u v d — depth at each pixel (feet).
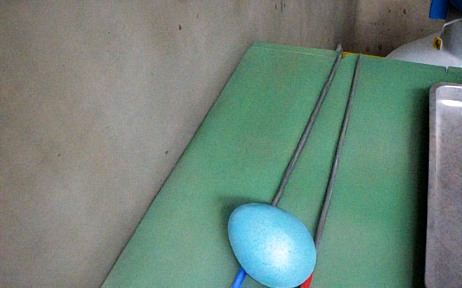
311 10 2.807
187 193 1.311
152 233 1.227
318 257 1.087
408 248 1.059
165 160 1.350
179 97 1.351
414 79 1.507
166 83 1.258
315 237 1.108
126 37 1.032
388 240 1.085
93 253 1.083
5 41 0.711
